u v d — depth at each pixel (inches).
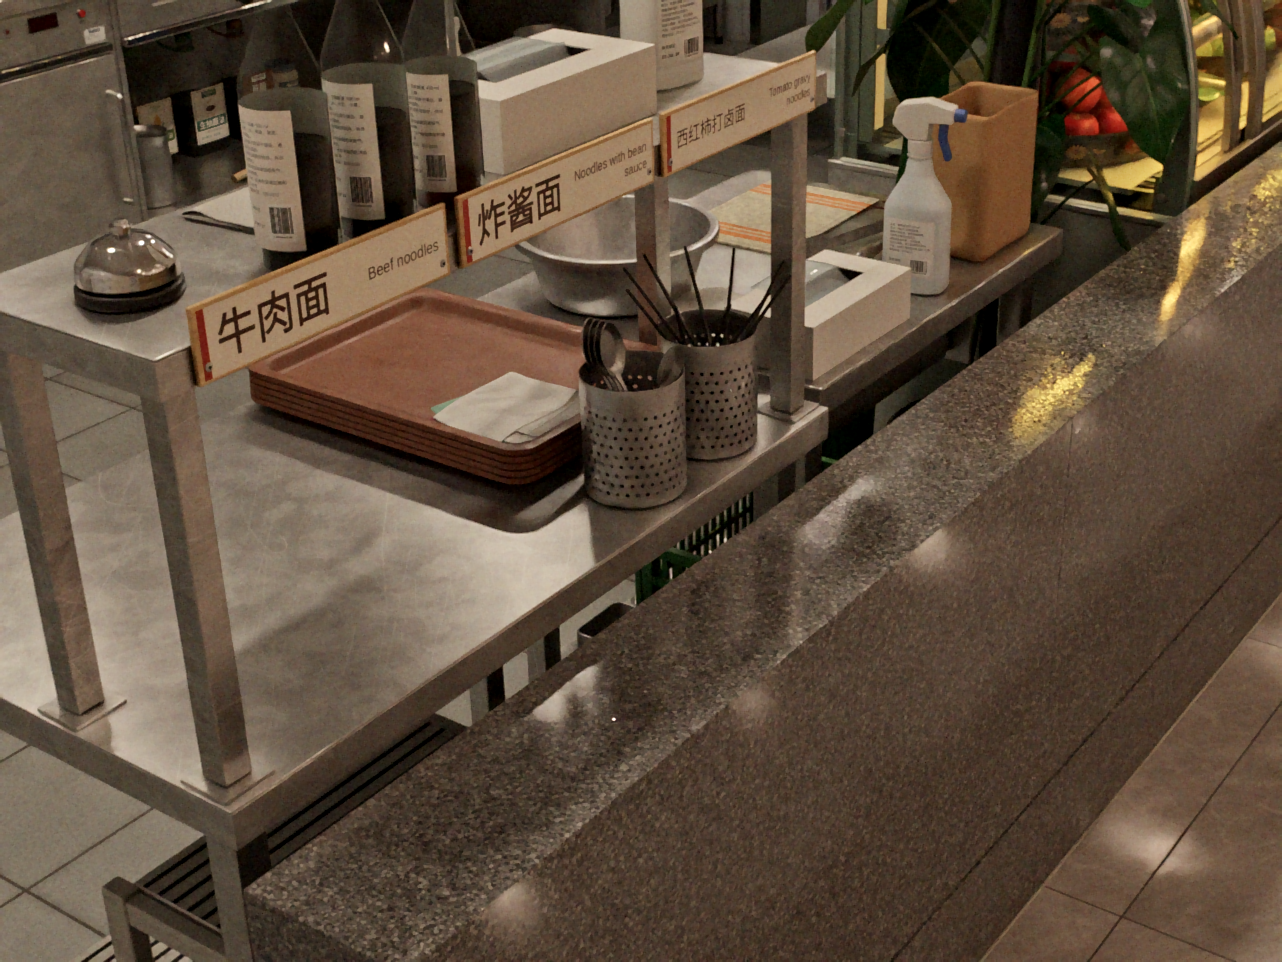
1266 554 125.53
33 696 66.32
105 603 72.04
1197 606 115.21
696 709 68.34
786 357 84.35
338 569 73.95
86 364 55.14
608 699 69.08
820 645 73.59
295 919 58.59
